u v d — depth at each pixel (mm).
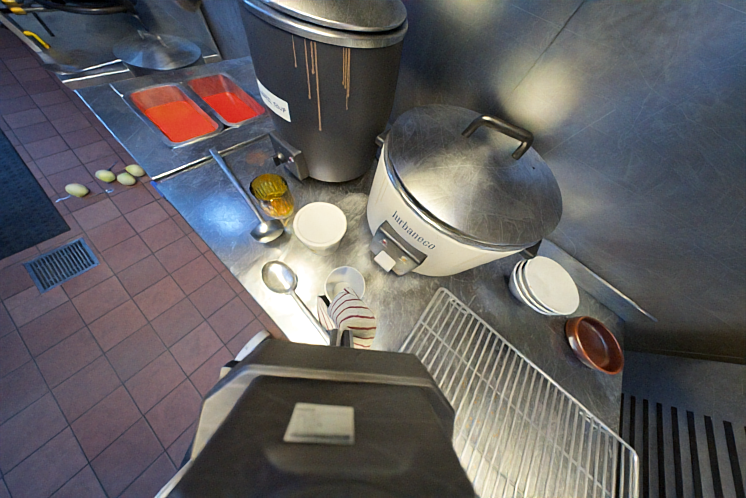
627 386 519
